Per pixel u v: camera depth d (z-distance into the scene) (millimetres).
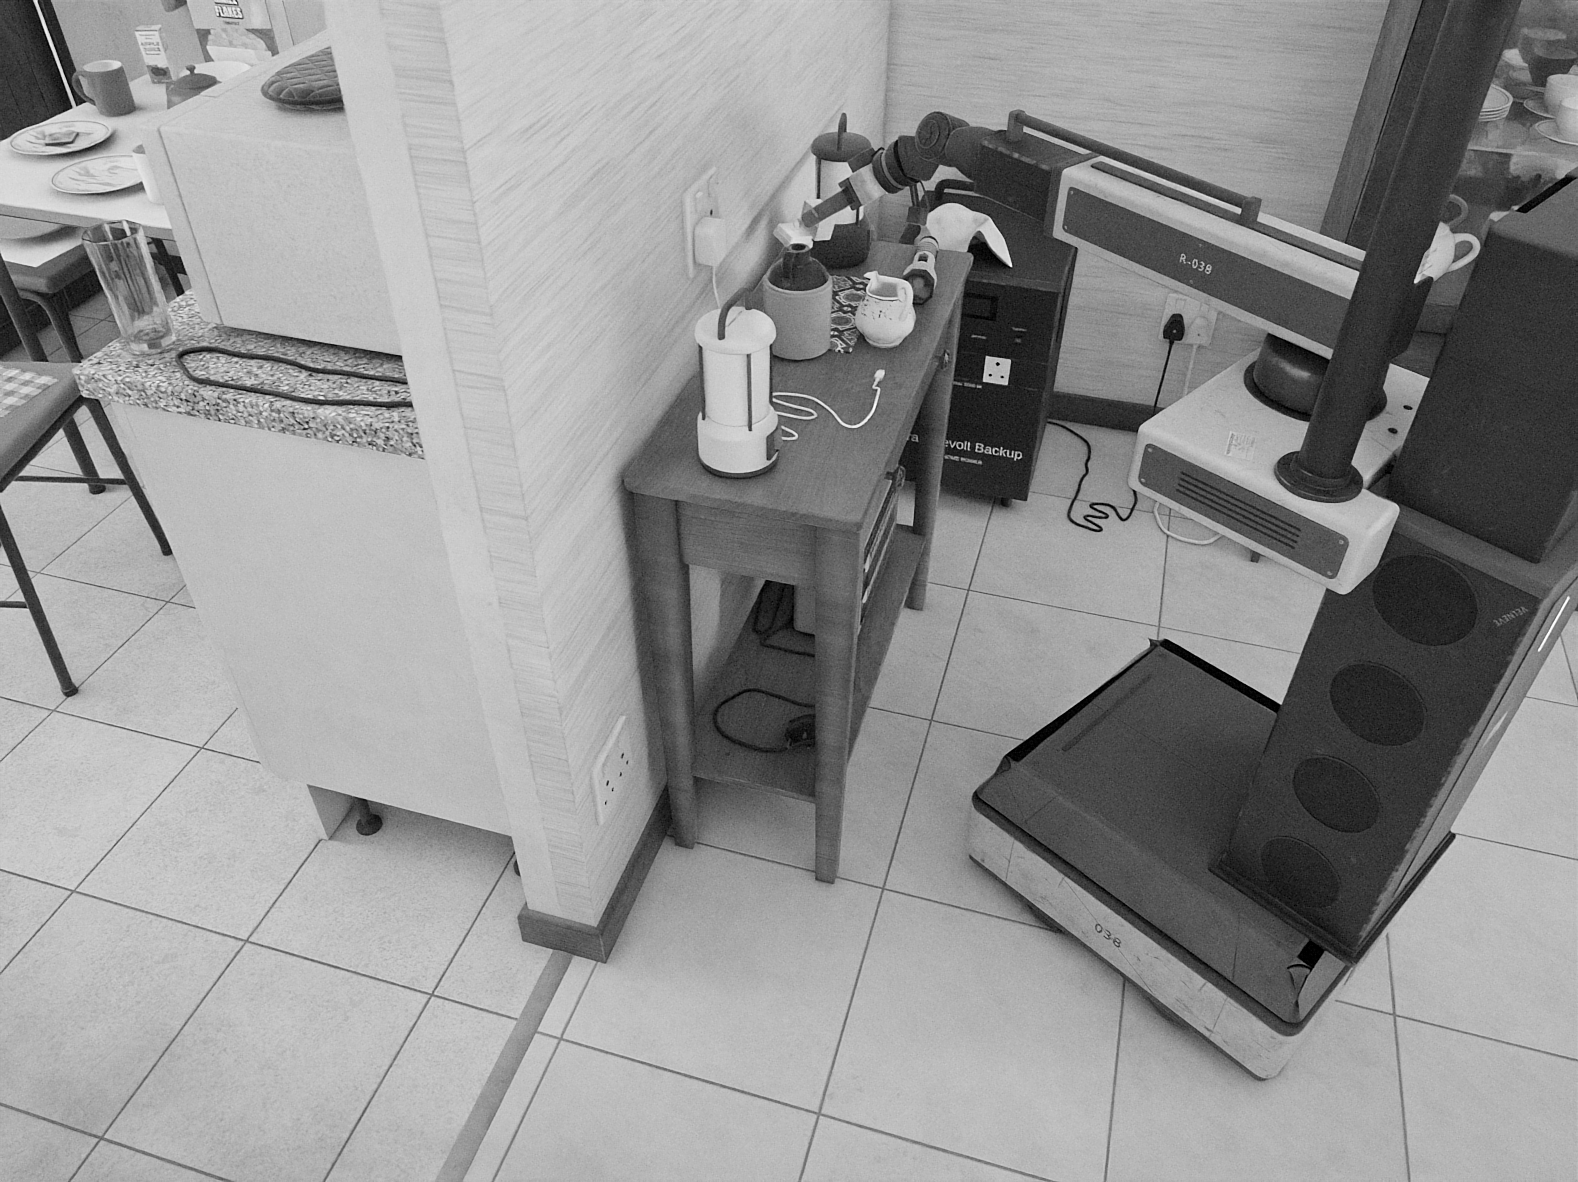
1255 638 2491
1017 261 2484
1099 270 2854
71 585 2590
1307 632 2507
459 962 1904
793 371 1770
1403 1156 1683
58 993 1858
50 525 2749
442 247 1161
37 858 2049
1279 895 1654
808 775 1941
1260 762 1572
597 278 1417
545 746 1615
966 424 2637
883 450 1615
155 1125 1703
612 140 1385
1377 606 1341
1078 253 2843
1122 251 1518
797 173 2156
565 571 1490
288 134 1383
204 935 1938
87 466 2793
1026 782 1857
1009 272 2446
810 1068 1775
